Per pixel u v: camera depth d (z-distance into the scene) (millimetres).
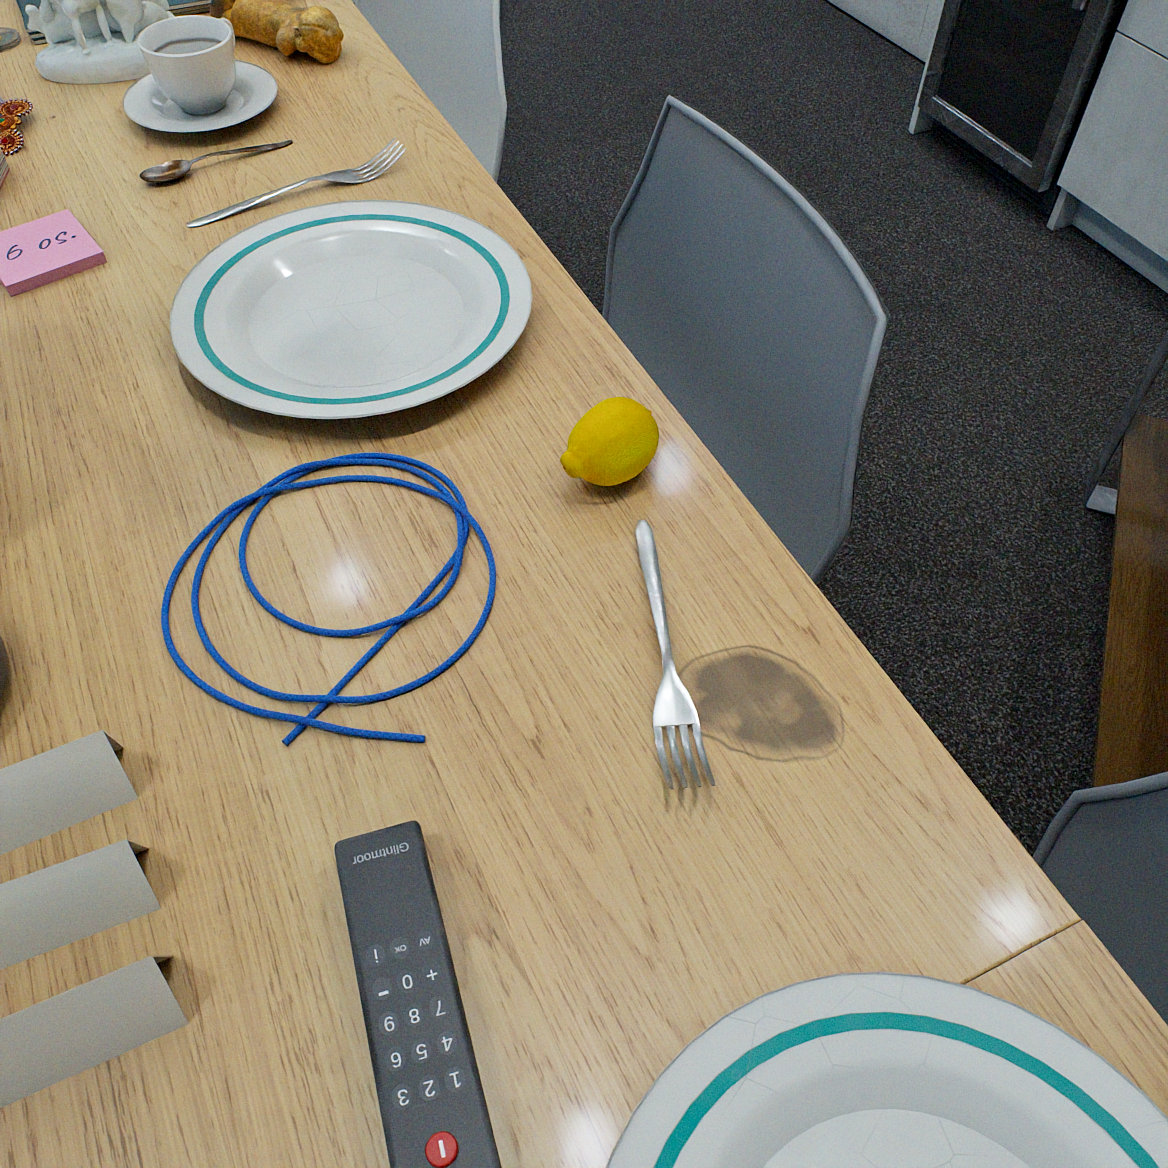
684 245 929
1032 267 2102
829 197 2262
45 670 581
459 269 799
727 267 886
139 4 994
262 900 498
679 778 524
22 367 745
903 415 1819
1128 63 1879
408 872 486
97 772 517
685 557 636
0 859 510
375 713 565
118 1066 451
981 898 501
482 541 638
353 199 887
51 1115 439
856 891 503
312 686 575
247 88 984
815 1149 426
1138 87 1877
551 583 623
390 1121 419
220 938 487
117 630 599
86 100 993
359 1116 439
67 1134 434
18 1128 436
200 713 564
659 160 913
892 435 1787
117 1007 443
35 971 476
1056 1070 432
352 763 545
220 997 470
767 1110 426
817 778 542
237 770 542
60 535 644
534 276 819
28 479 674
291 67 1038
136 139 948
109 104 988
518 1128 437
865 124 2464
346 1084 447
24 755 547
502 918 494
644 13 2841
